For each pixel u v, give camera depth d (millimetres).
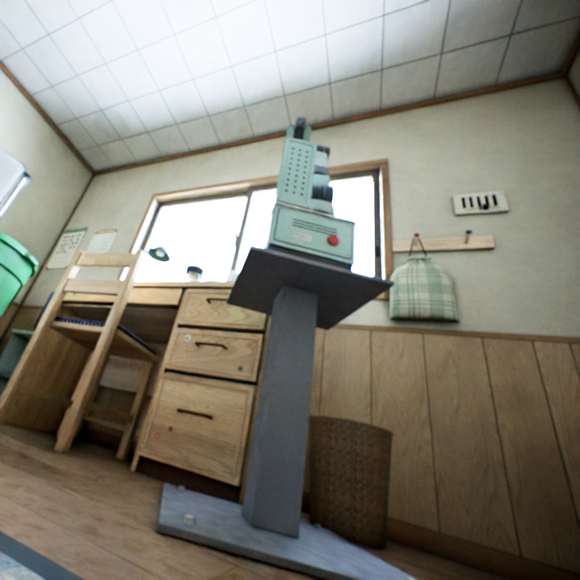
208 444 1014
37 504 458
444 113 2055
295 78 2228
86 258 1542
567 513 1013
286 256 790
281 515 659
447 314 1379
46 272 2937
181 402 1125
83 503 529
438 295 1418
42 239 3011
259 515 655
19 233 2812
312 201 1044
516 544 1022
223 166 2704
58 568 279
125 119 2864
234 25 2040
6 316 2707
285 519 656
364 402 1393
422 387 1338
